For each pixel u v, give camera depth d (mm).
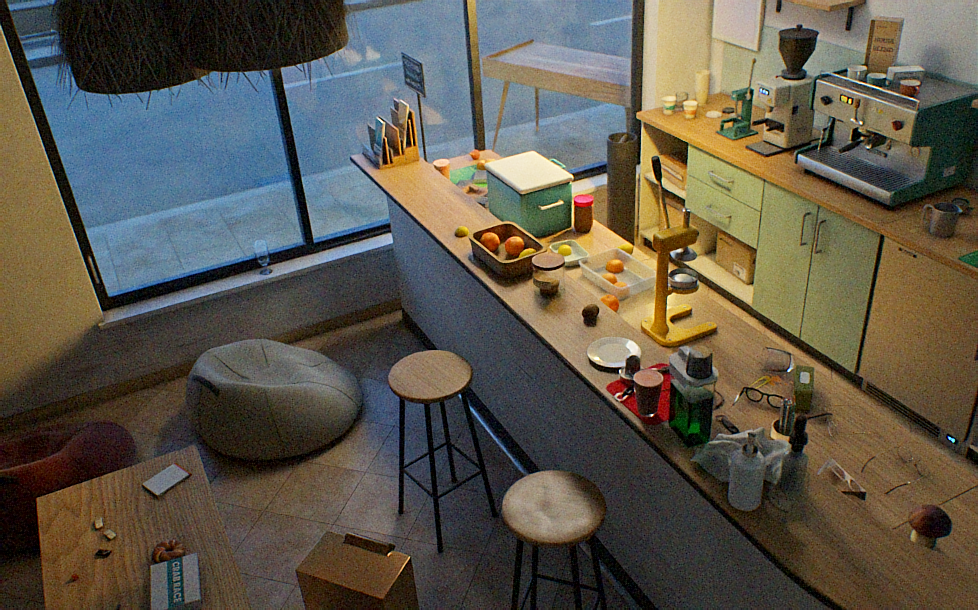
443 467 3943
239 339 4748
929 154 3778
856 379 4247
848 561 2038
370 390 4472
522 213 3771
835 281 4097
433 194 3957
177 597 2811
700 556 2717
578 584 2682
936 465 2496
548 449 3599
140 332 4474
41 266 4105
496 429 4109
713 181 4696
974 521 2310
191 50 2267
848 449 2576
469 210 3789
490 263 3321
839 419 2692
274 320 4793
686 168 5050
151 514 3213
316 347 4844
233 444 3971
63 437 3956
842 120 3989
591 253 3698
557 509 2669
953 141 3799
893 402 4055
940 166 3836
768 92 4312
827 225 4039
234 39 2257
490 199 4025
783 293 4451
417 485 3854
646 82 5320
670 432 2466
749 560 2471
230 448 3998
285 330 4853
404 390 3230
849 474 2488
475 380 4186
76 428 3985
